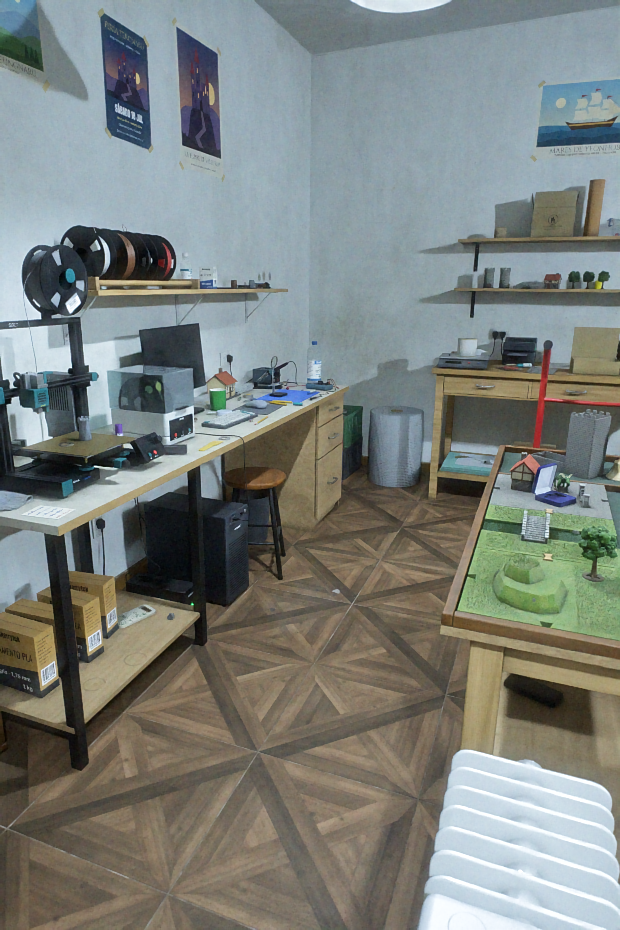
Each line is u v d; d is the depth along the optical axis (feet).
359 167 13.886
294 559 10.239
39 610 6.347
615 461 6.330
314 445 10.927
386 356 14.765
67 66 7.190
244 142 11.279
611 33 11.636
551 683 5.936
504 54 12.338
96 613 6.627
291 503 11.395
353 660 7.500
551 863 2.674
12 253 6.749
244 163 11.361
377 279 14.377
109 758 5.924
